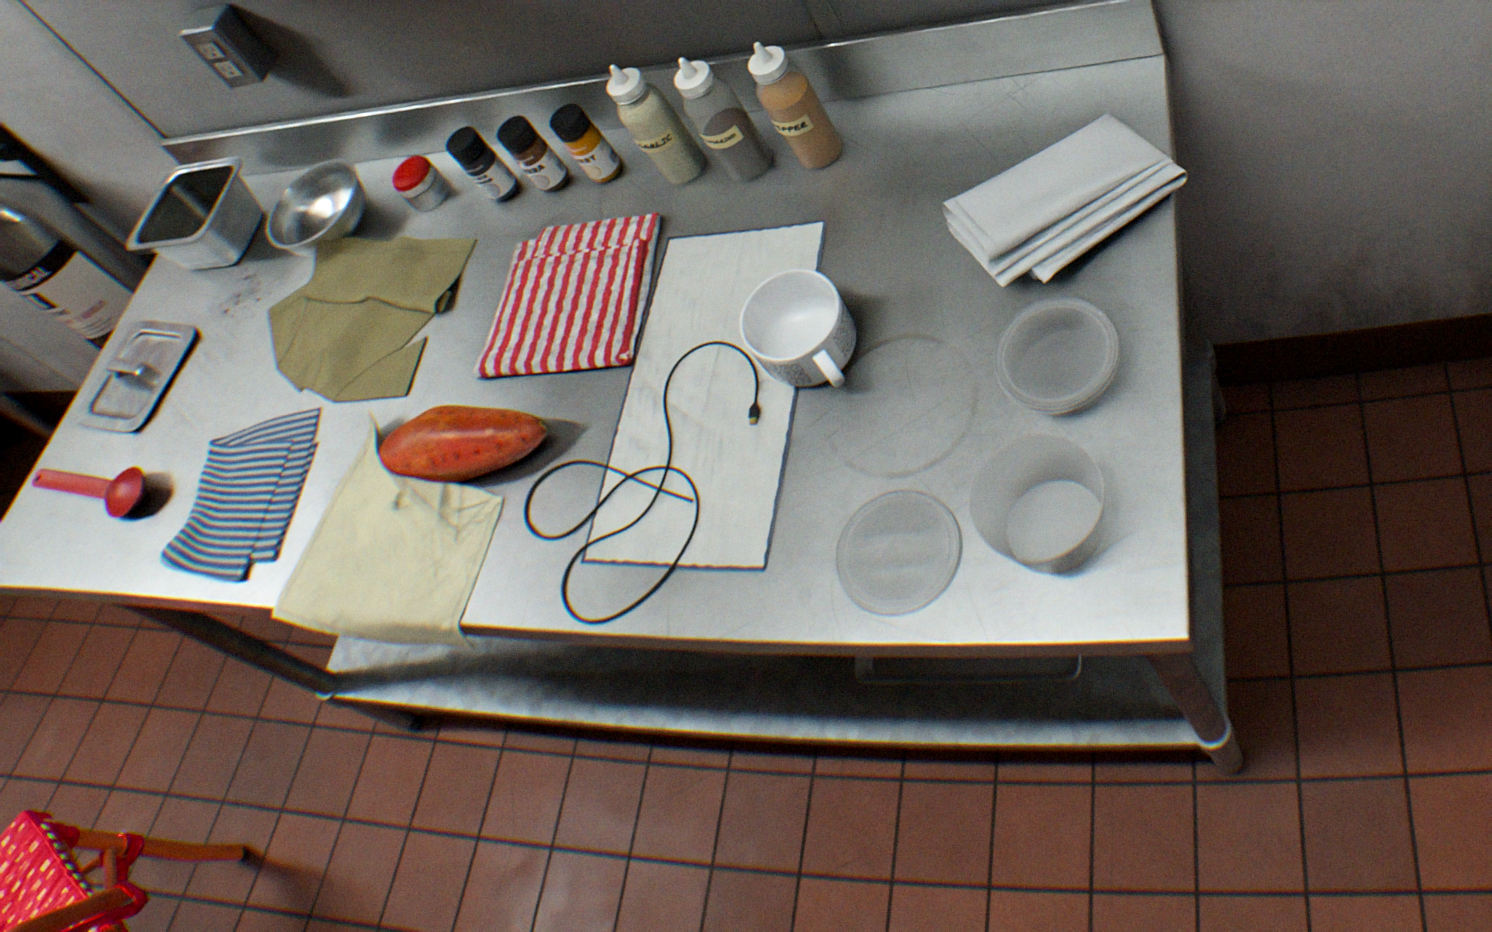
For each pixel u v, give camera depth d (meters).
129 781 1.999
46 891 1.454
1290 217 1.661
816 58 1.464
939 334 1.224
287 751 1.966
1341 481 1.843
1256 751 1.583
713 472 1.174
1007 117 1.415
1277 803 1.523
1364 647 1.645
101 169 1.853
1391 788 1.494
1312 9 1.368
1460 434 1.835
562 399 1.295
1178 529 1.003
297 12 1.509
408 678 1.760
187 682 2.125
